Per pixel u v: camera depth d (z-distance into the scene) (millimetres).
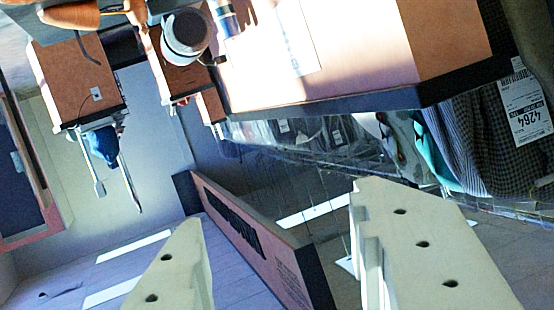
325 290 3591
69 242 10288
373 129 2048
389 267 90
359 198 109
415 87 728
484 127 1113
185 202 10685
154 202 10587
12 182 9032
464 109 1076
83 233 10335
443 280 86
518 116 1095
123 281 7618
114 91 5658
